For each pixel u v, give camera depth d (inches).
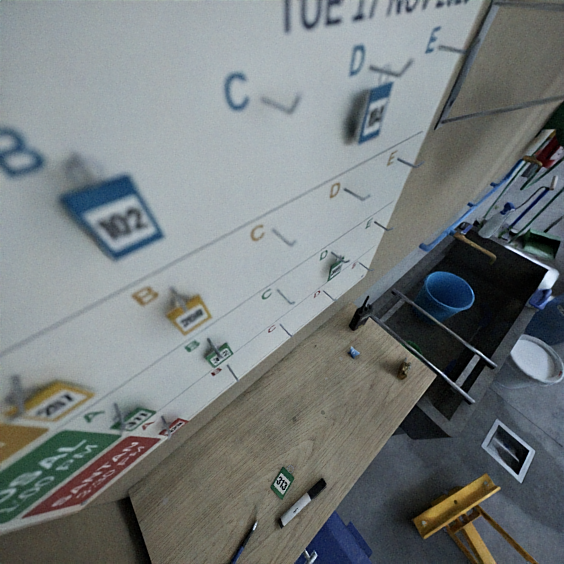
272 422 26.06
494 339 49.04
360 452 24.47
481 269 66.87
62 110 4.74
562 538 46.63
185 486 22.93
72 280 6.87
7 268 5.72
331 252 17.79
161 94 5.59
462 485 51.32
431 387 50.84
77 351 8.49
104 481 16.62
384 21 8.38
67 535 16.75
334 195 13.25
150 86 5.38
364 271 27.55
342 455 24.33
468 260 68.35
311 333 32.16
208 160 7.32
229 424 25.95
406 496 50.29
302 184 10.90
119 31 4.59
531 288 55.16
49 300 6.80
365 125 10.03
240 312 14.46
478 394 39.56
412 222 31.04
